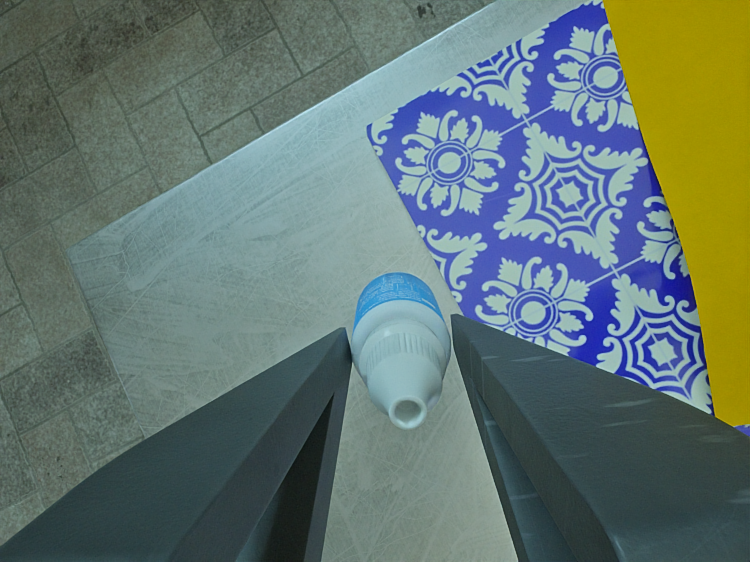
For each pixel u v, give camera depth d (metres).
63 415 0.982
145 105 1.007
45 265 1.012
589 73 0.277
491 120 0.283
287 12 0.978
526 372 0.073
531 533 0.076
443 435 0.278
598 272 0.269
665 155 0.265
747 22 0.264
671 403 0.057
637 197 0.269
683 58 0.269
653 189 0.268
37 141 1.036
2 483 0.990
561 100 0.278
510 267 0.275
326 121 0.301
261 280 0.300
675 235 0.265
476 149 0.283
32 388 0.996
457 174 0.283
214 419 0.072
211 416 0.073
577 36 0.280
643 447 0.050
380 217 0.292
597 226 0.271
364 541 0.280
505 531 0.270
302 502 0.085
